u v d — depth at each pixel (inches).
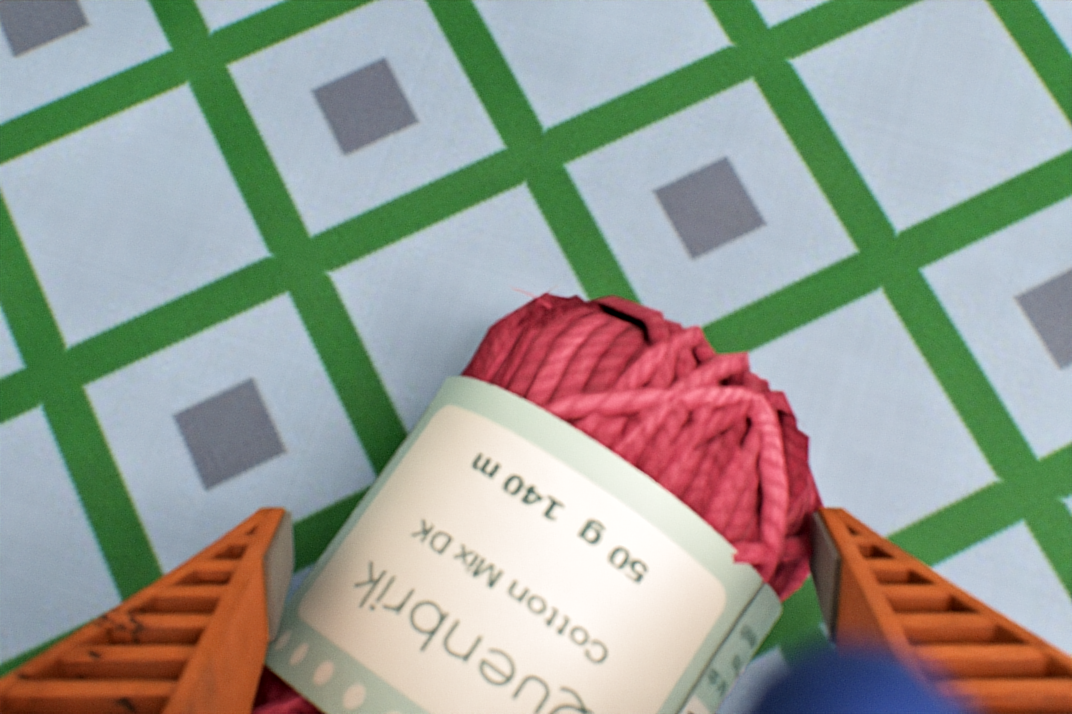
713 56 13.07
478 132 12.89
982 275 12.41
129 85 13.09
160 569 11.79
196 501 11.95
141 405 12.20
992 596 11.60
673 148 12.81
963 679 7.36
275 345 12.34
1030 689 7.28
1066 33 13.07
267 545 9.09
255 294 12.48
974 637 8.02
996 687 7.29
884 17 13.15
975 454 11.95
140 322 12.42
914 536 11.76
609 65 13.06
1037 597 11.59
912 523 11.79
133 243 12.64
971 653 7.66
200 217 12.70
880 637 7.93
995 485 11.87
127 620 8.03
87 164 12.87
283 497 11.95
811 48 13.08
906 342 12.24
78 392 12.25
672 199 12.67
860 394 12.12
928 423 12.03
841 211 12.60
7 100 13.07
